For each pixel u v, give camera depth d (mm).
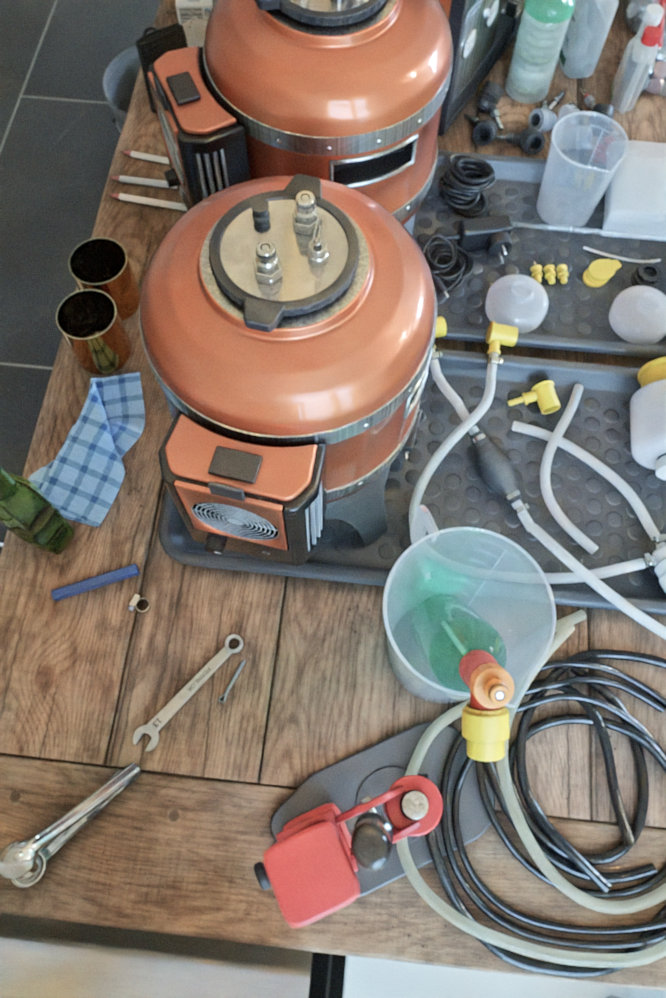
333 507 936
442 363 1086
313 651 951
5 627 957
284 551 795
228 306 669
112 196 1211
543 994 1080
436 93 862
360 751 899
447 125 1251
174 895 847
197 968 804
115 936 924
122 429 1058
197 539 834
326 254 667
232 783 893
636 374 1071
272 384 667
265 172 915
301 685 935
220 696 925
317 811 863
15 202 2190
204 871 857
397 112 834
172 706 918
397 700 930
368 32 805
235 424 695
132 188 1224
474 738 666
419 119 862
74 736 909
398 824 661
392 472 1040
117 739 908
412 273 714
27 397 1952
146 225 1196
